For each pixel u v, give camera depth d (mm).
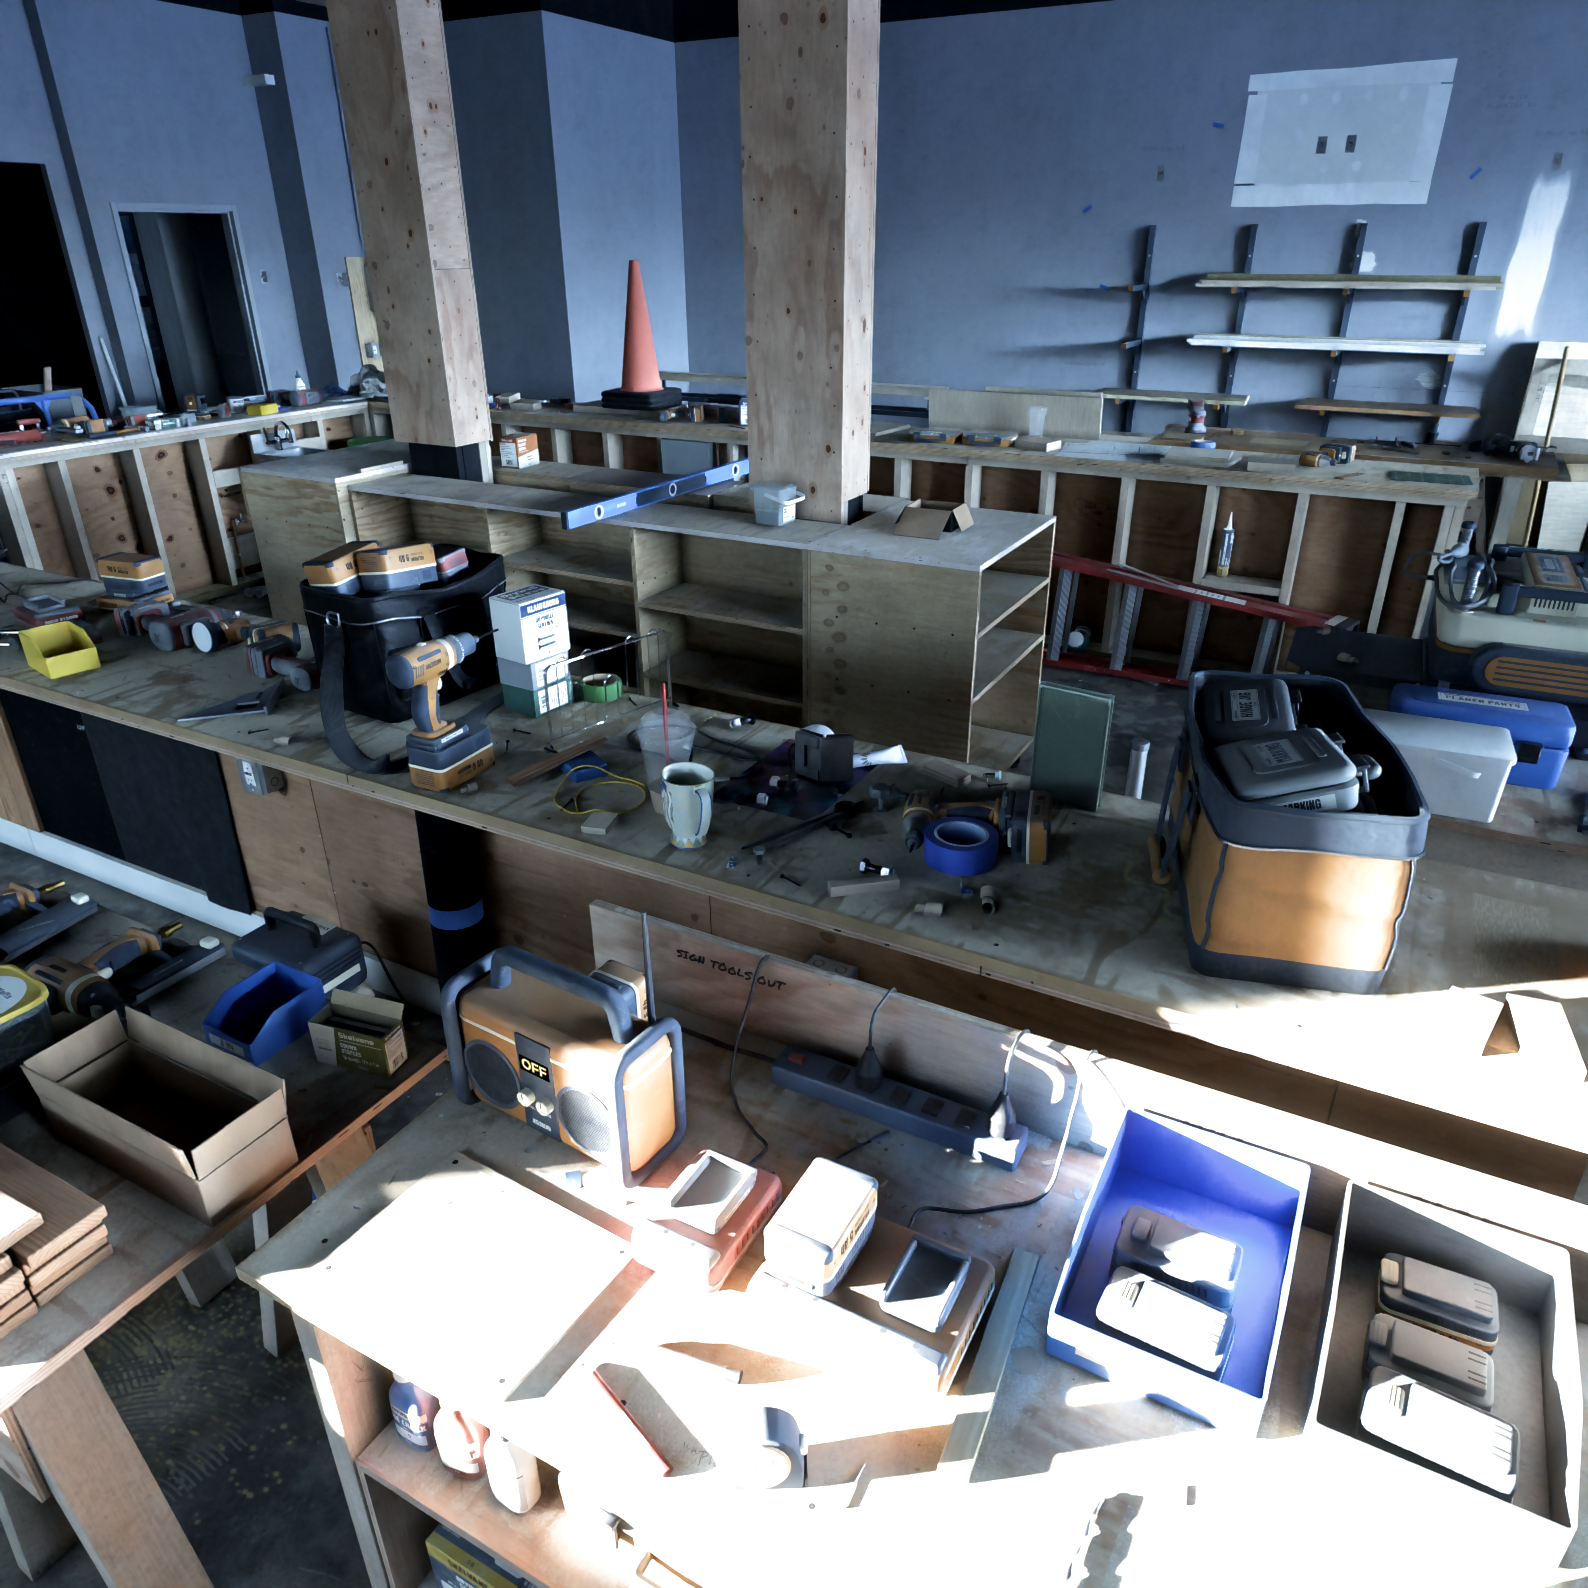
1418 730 2292
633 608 4405
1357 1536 1008
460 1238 1305
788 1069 1528
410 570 2326
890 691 3690
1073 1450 1080
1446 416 7358
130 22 7504
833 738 2030
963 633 3483
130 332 7803
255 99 8361
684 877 1787
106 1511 1422
